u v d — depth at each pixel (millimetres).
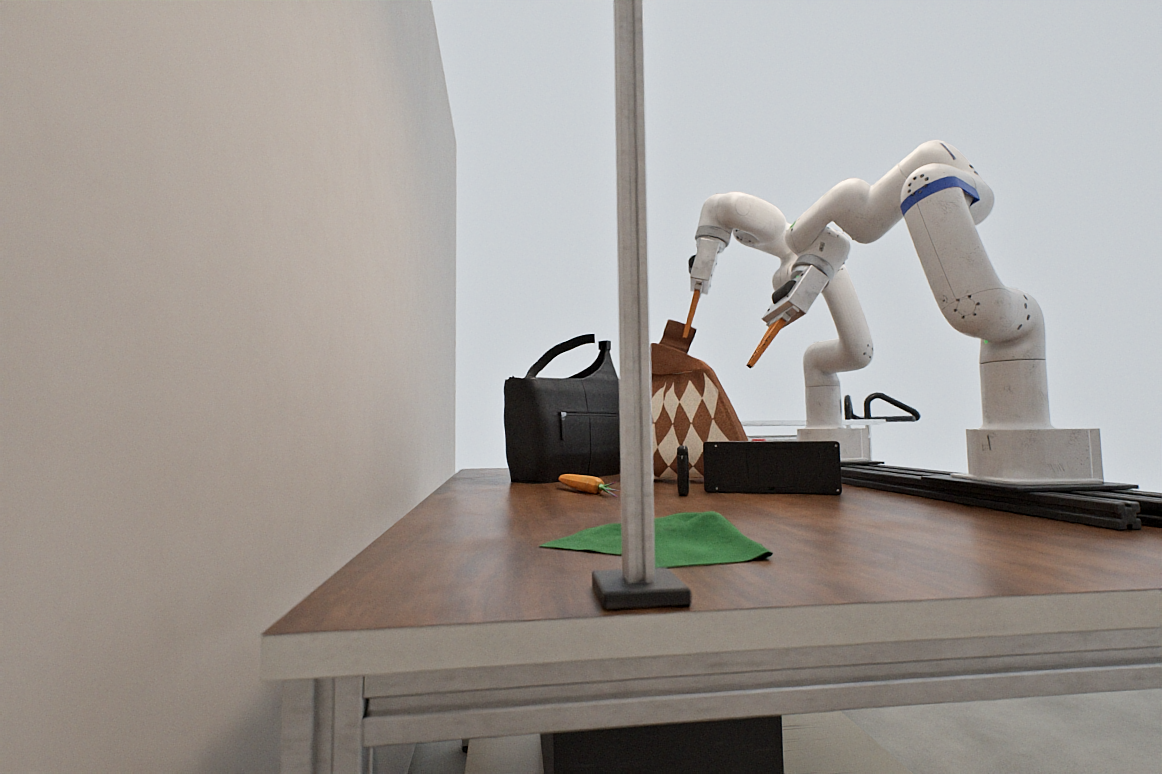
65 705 349
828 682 400
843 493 1006
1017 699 1907
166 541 450
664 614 375
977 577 453
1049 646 417
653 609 382
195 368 492
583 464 1335
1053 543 578
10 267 311
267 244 640
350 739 355
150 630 430
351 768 354
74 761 356
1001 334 810
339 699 356
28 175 323
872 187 1017
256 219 612
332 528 875
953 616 399
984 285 780
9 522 310
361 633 351
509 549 574
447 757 1602
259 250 619
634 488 408
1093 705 1866
